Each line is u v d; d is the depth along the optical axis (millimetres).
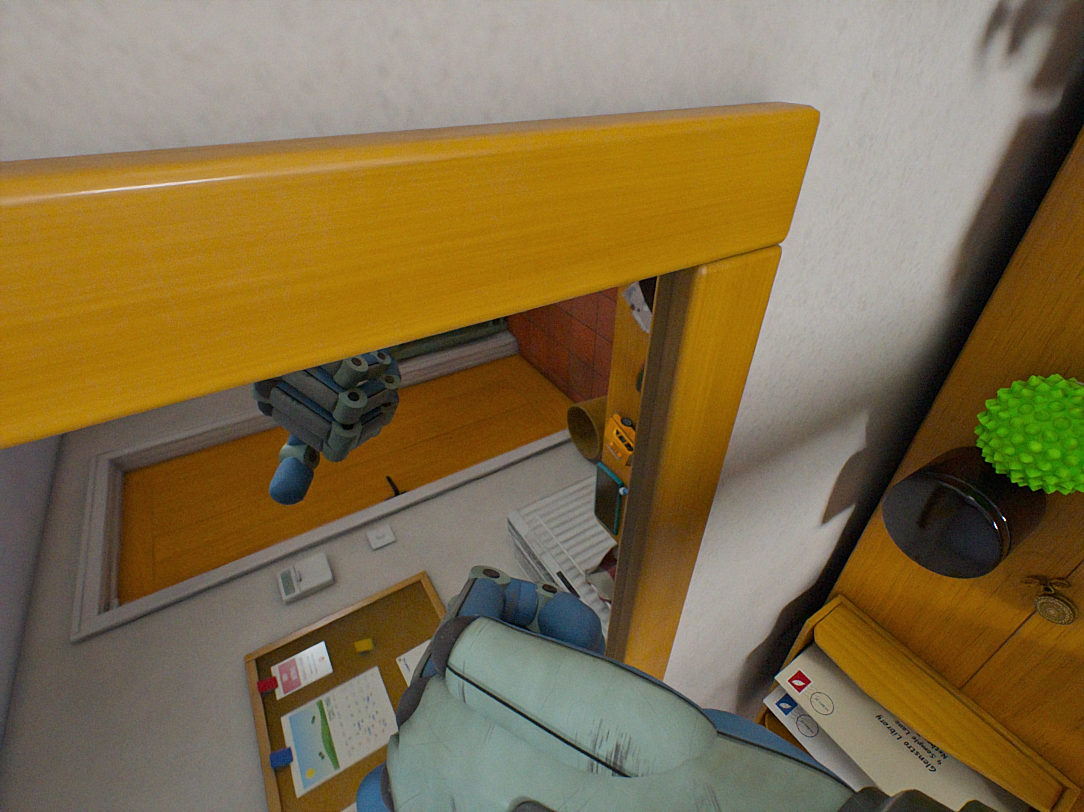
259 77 125
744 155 190
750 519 446
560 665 99
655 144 166
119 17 108
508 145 141
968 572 427
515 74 157
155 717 189
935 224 358
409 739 105
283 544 182
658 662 422
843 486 543
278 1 120
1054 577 452
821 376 380
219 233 114
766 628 666
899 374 467
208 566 170
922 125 289
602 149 156
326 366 158
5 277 99
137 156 110
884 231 325
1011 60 306
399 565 219
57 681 161
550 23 155
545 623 138
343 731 257
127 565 155
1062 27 319
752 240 217
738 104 202
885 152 283
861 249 321
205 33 116
